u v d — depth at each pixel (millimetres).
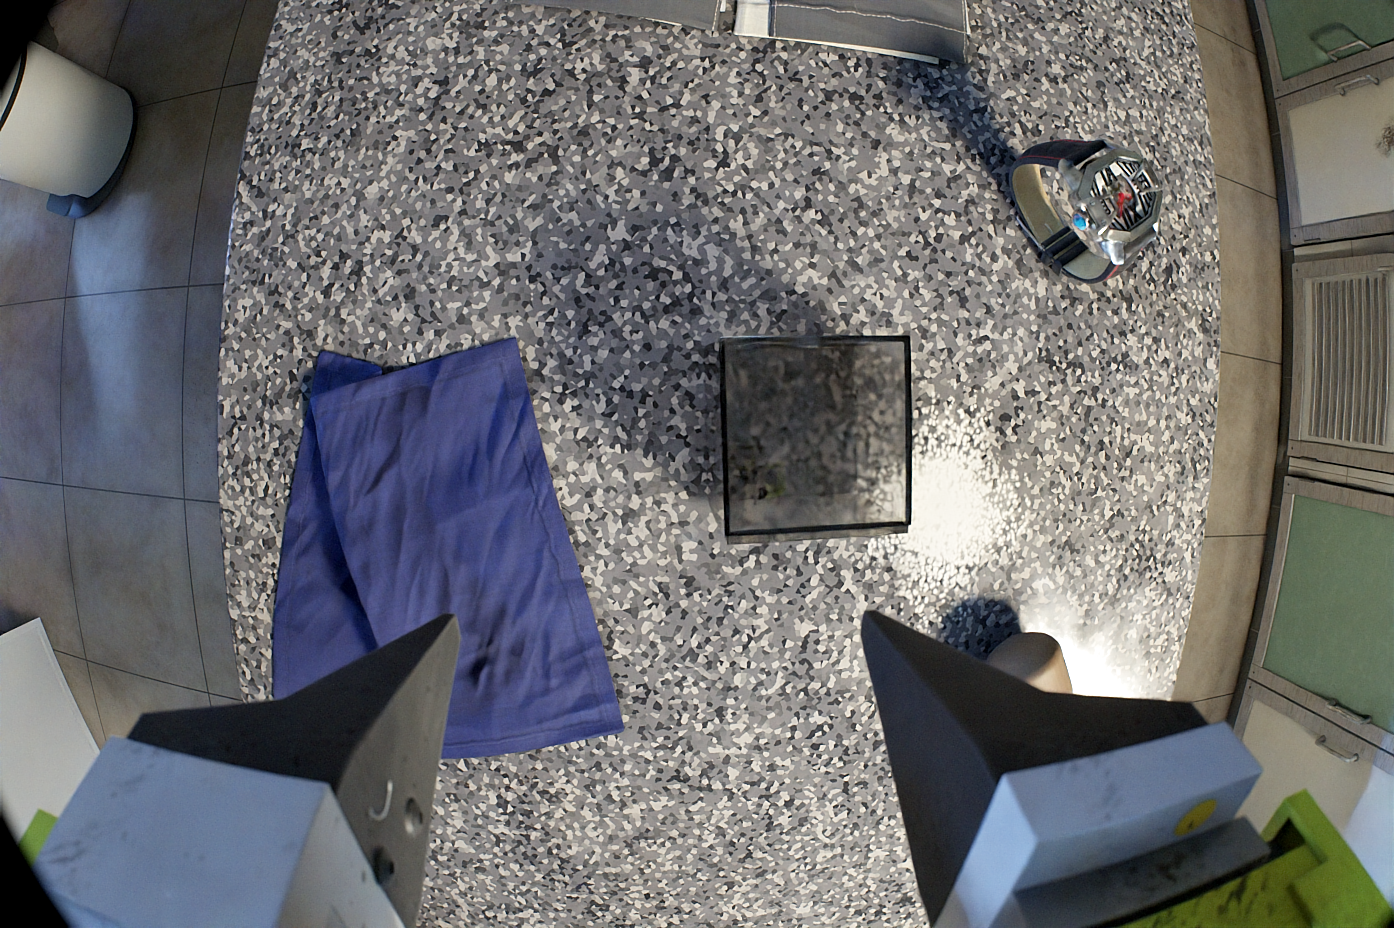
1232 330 1278
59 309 997
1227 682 1376
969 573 378
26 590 1038
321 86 311
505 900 370
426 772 102
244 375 324
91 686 1082
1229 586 1343
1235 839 68
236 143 1024
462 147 326
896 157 350
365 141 319
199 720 74
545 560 351
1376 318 969
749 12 331
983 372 367
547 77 326
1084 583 387
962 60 345
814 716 376
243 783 63
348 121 316
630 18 327
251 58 1005
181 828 54
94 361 1025
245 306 320
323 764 72
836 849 388
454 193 328
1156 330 377
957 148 353
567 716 360
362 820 74
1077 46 354
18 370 991
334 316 327
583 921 377
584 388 346
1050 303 367
